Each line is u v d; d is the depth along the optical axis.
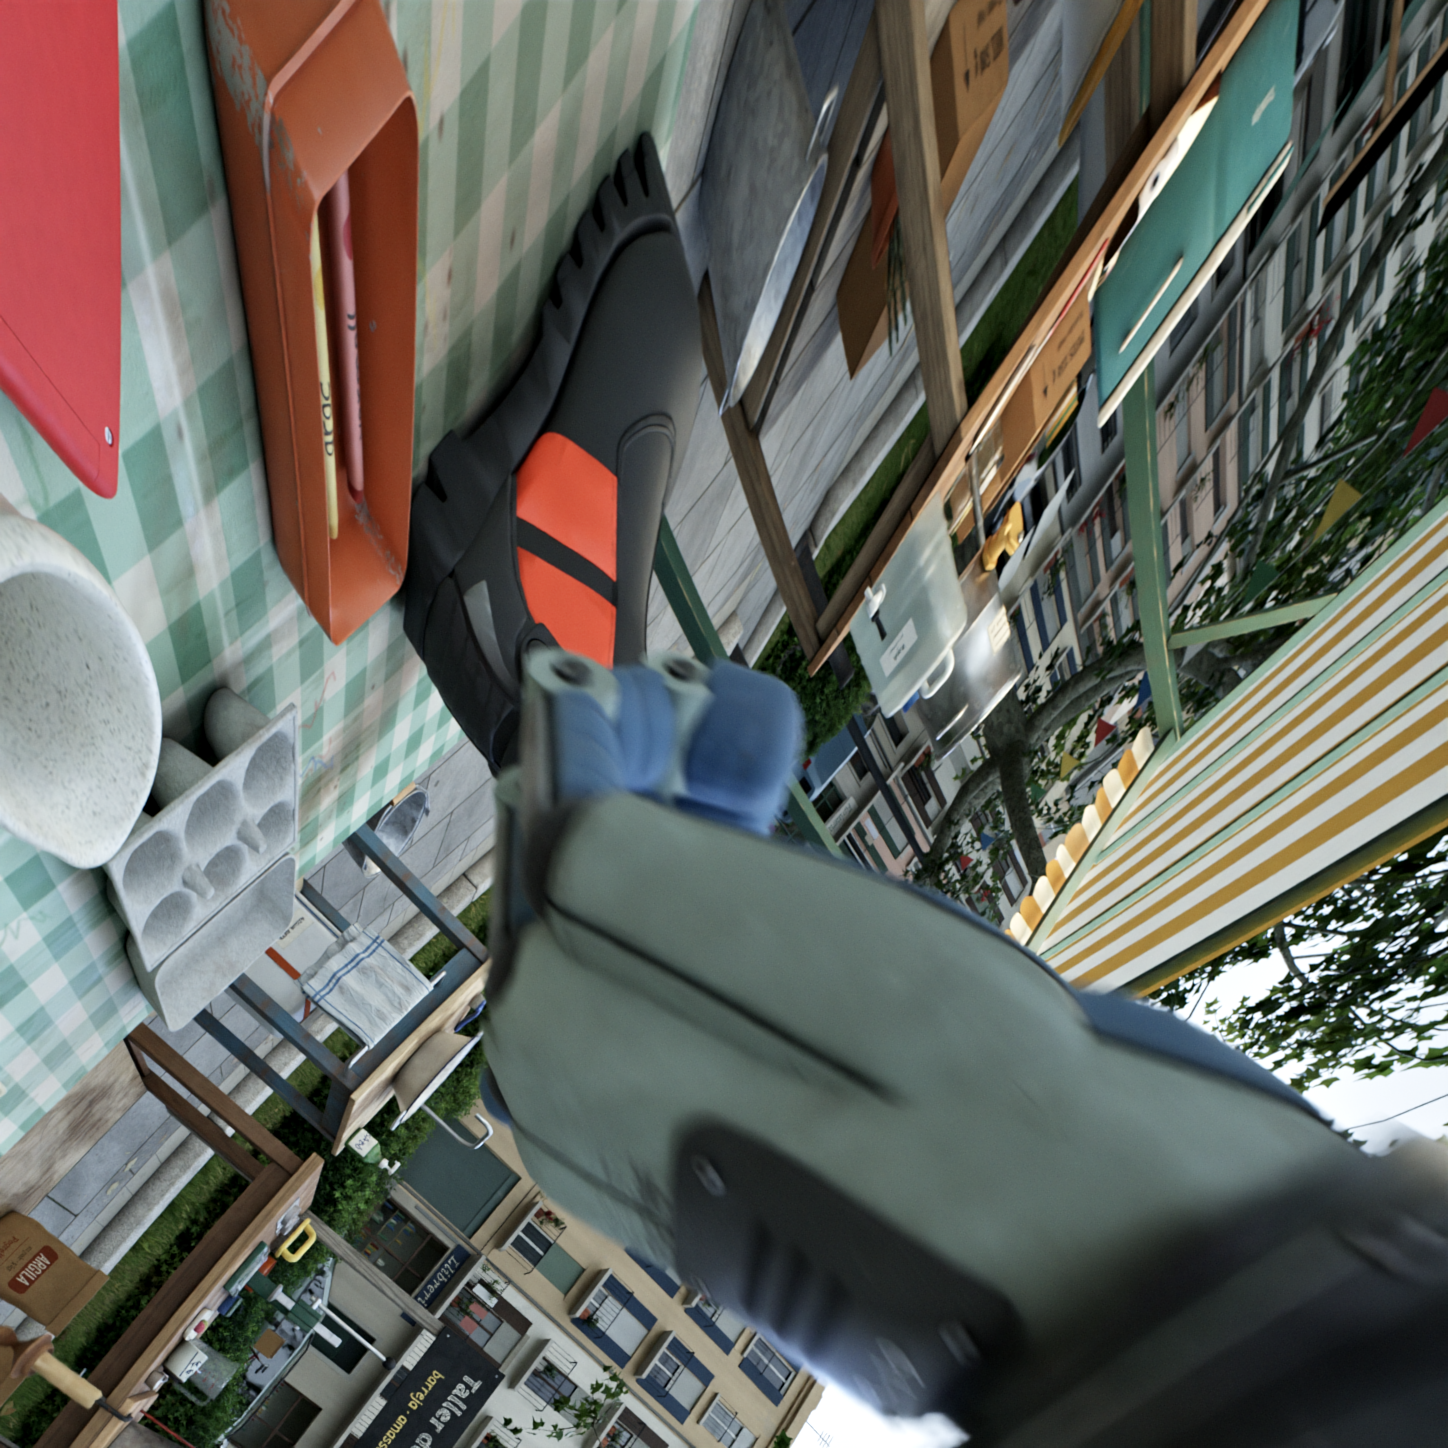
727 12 1.626
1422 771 1.882
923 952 0.051
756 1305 0.085
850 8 2.025
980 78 1.910
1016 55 2.392
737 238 1.768
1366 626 2.748
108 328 0.240
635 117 0.414
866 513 5.401
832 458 4.104
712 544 3.129
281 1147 1.544
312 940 1.627
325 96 0.258
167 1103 1.729
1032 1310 0.057
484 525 0.396
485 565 0.395
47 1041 0.438
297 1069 3.419
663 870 0.056
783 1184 0.066
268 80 0.250
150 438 0.277
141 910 0.371
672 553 2.063
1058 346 2.355
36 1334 2.820
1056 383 2.373
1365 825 1.900
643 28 0.395
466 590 0.396
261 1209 1.543
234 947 0.526
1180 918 2.306
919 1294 0.062
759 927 0.055
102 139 0.228
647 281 0.423
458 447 0.393
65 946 0.389
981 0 1.894
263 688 0.380
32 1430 3.476
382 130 0.282
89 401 0.242
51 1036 0.438
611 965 0.065
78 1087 1.414
